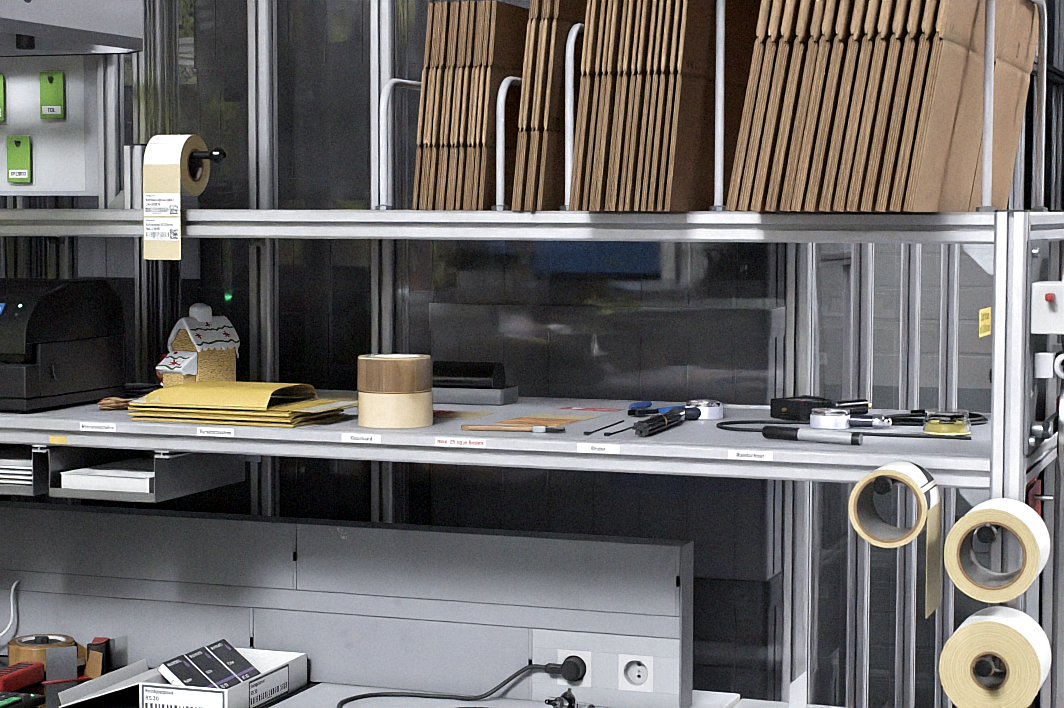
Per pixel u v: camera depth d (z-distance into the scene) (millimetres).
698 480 3623
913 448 2816
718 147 2831
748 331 3575
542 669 3363
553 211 2888
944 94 2600
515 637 3375
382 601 3451
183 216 3079
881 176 2558
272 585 3517
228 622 3550
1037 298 2680
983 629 2608
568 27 2910
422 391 3073
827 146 2583
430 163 2958
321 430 3028
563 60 2907
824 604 6226
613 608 3316
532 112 2879
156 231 3067
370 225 2993
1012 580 2591
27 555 3676
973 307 6121
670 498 3642
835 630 4477
